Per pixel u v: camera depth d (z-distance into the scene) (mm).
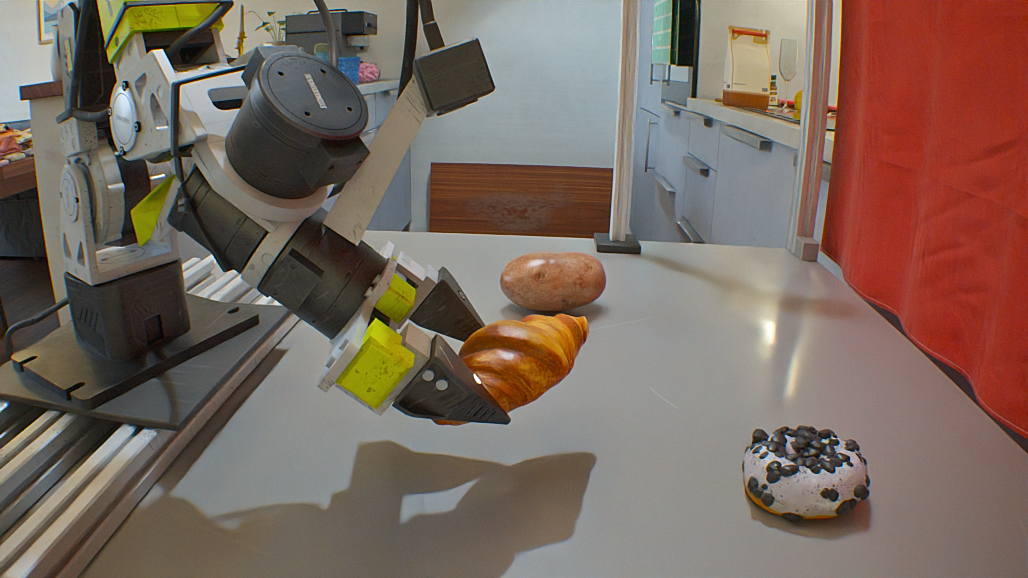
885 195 666
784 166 1240
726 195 1676
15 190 2029
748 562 315
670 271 791
